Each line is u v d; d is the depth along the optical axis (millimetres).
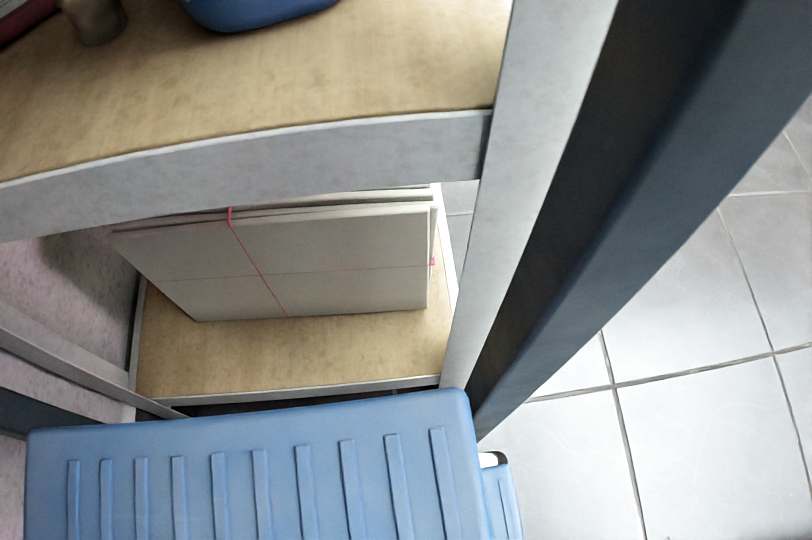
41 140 160
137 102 167
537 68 142
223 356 503
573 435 589
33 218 176
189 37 184
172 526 155
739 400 601
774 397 600
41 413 296
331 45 177
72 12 167
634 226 99
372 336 514
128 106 166
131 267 554
